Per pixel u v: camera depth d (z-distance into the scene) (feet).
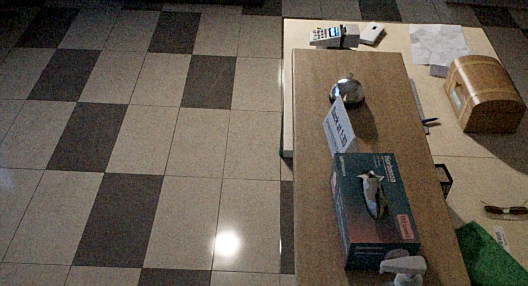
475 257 4.376
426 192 3.334
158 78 10.589
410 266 2.098
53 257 7.348
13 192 8.212
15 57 10.980
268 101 10.166
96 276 7.142
